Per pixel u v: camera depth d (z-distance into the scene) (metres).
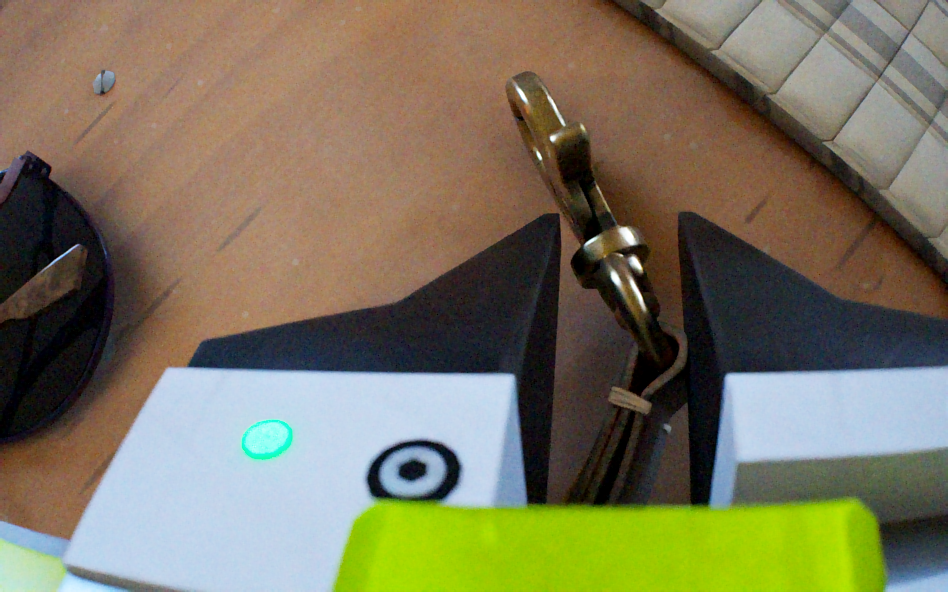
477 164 0.156
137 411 0.152
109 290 0.147
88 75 0.173
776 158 0.149
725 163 0.150
